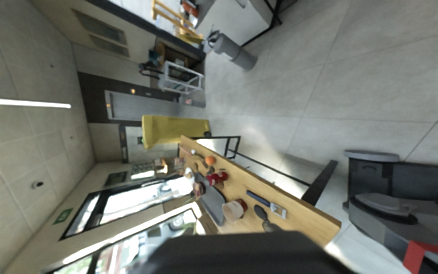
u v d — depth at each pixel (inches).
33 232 55.54
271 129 49.67
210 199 27.02
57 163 73.22
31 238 54.21
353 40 29.85
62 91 80.98
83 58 100.20
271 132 49.72
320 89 35.68
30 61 58.08
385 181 22.79
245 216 17.91
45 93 66.38
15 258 46.91
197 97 112.89
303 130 39.85
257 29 47.06
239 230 19.19
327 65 34.15
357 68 29.48
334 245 34.35
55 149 72.07
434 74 21.81
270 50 48.71
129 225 65.16
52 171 68.92
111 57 109.71
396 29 24.84
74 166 91.09
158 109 155.22
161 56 85.47
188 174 36.03
